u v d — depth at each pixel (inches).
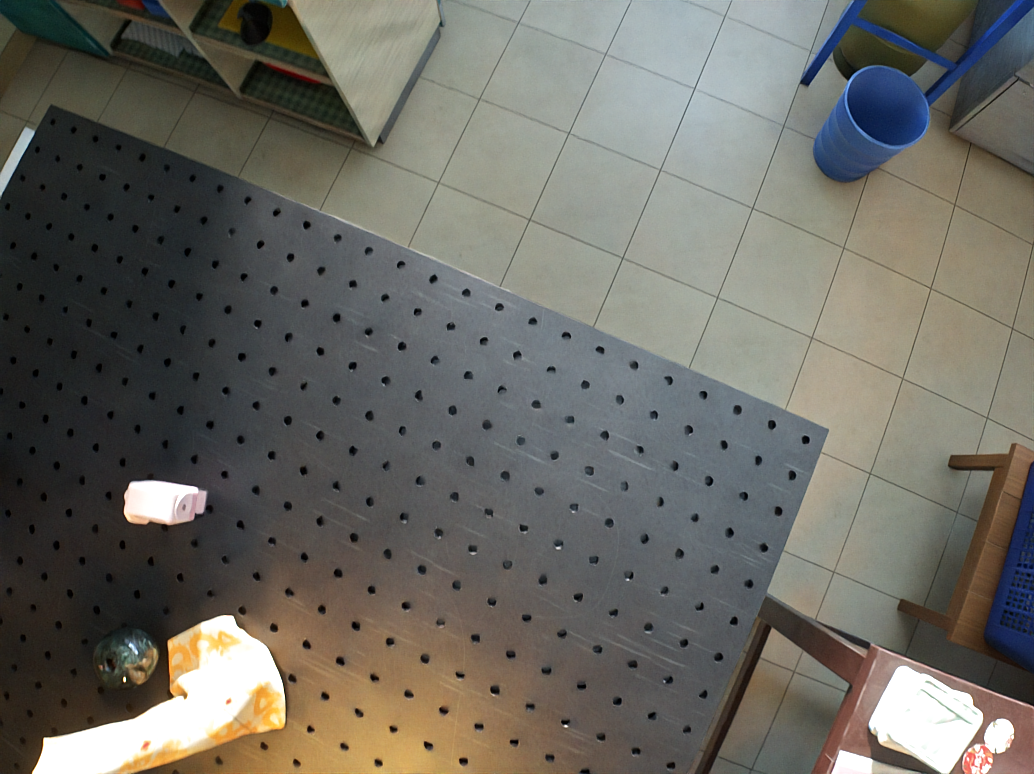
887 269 68.35
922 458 65.78
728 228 69.07
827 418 66.43
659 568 30.33
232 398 31.56
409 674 29.85
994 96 60.79
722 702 63.03
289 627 30.16
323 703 29.70
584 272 68.64
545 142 70.51
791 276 68.35
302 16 45.87
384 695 29.73
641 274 68.54
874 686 36.20
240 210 32.78
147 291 32.31
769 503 30.64
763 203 69.39
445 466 31.03
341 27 51.59
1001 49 61.22
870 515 65.14
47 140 33.56
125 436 31.38
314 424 31.36
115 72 72.62
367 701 29.70
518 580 30.34
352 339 31.86
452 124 70.91
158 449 31.28
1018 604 48.83
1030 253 68.46
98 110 71.99
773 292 68.15
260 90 68.00
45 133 33.62
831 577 64.42
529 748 29.36
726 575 30.25
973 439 65.95
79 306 32.27
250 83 68.14
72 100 72.28
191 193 32.95
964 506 65.09
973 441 65.92
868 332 67.51
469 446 31.14
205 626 30.08
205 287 32.29
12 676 29.85
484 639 30.02
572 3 72.70
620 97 71.10
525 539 30.57
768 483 30.76
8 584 30.47
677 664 29.77
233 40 56.45
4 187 33.38
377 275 32.25
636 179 69.87
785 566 64.63
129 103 72.00
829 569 64.52
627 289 68.36
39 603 30.35
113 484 31.09
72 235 33.03
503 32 72.30
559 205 69.59
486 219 69.49
